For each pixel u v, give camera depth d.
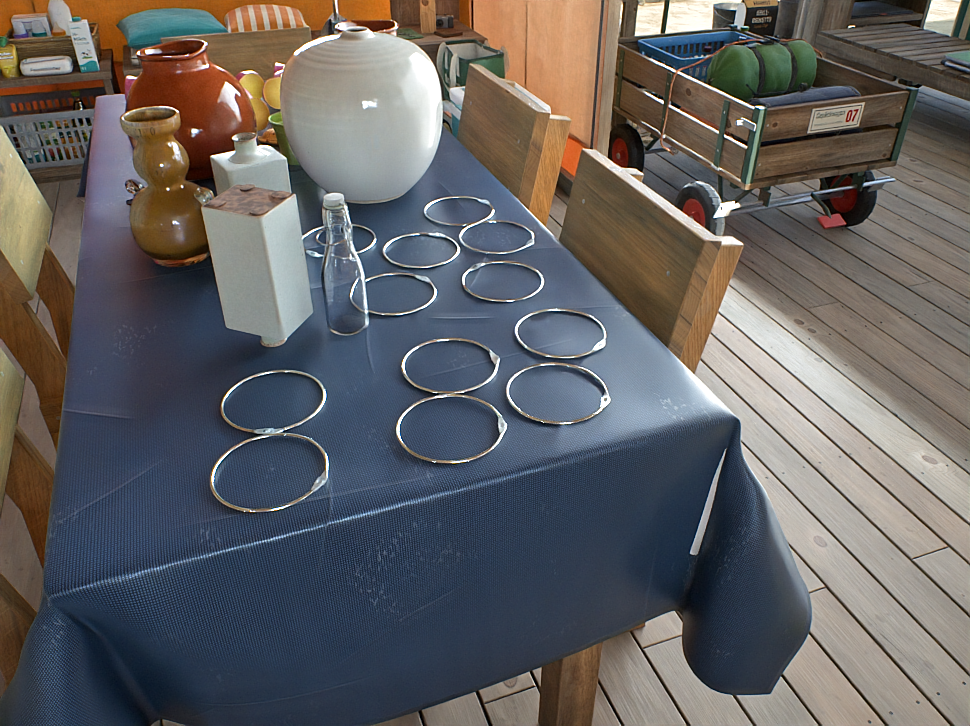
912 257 2.925
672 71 2.895
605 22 2.916
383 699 0.967
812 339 2.471
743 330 2.513
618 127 3.371
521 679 1.503
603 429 0.895
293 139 1.335
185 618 0.767
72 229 3.123
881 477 1.959
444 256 1.249
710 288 1.160
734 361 2.372
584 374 0.987
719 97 2.669
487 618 0.947
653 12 6.514
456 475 0.833
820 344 2.448
